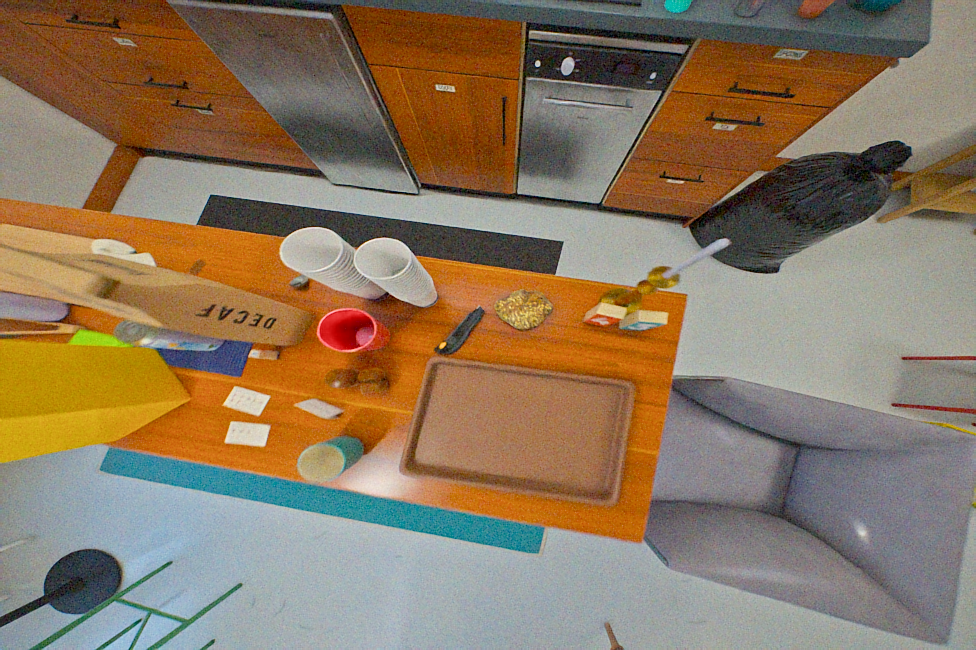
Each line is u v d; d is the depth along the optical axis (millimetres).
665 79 846
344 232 1601
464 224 1595
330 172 1513
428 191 1634
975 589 1249
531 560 1312
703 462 899
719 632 1247
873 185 974
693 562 664
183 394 542
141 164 1712
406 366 549
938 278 1478
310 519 1365
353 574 1321
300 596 1312
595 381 523
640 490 502
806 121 900
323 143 1301
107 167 1607
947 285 1470
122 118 1392
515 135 1128
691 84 846
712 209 1425
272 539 1354
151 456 1427
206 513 1381
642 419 522
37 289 575
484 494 508
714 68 797
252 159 1558
